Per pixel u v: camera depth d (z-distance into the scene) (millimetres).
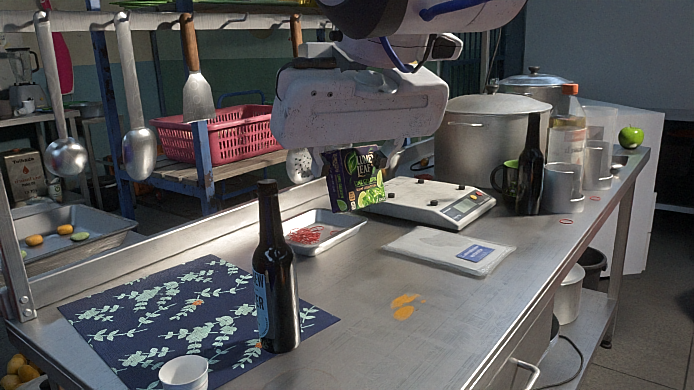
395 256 936
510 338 694
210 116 932
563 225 1053
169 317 749
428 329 696
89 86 4115
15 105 3454
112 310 775
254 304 778
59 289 811
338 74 501
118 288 847
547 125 1335
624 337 2016
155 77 4577
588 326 1715
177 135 1270
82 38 4010
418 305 760
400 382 590
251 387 591
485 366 625
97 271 858
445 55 509
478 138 1292
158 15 855
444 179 1400
